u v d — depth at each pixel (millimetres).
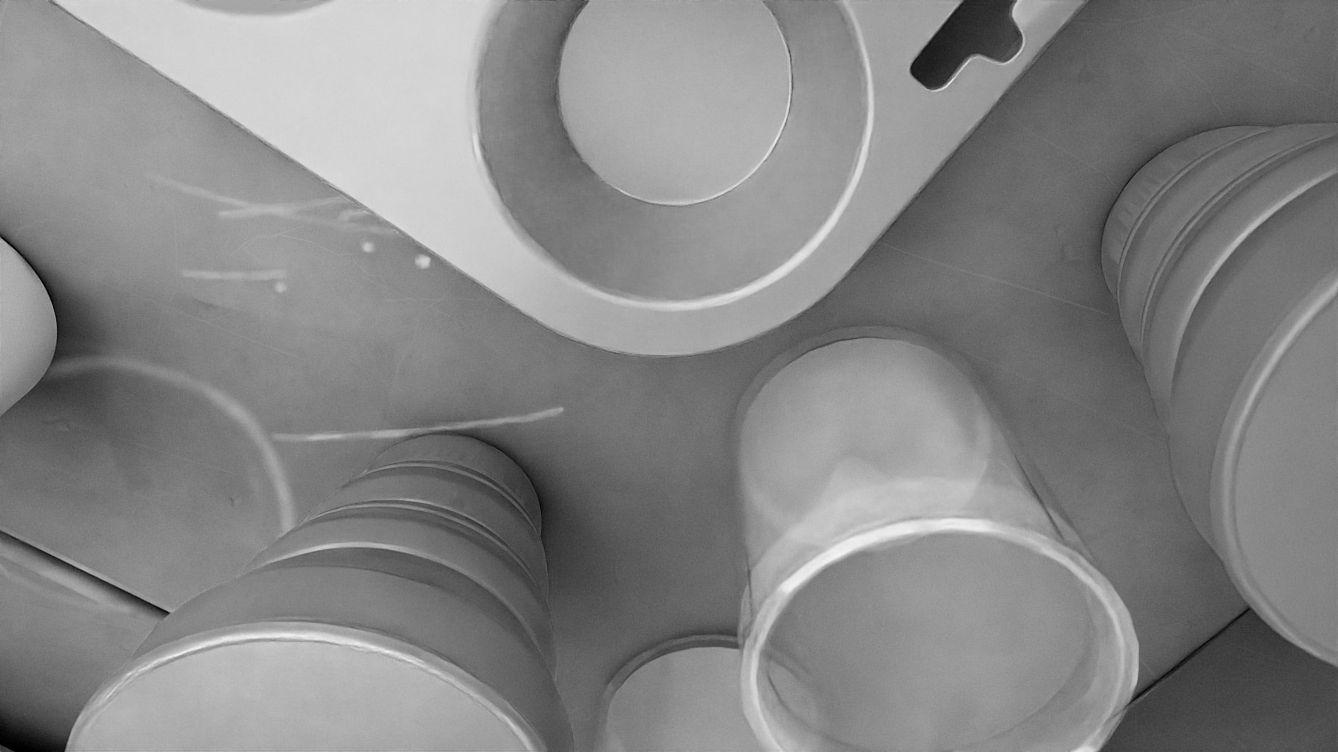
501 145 179
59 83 208
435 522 188
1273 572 138
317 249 222
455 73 166
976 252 220
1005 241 218
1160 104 205
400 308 228
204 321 230
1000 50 201
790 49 198
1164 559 254
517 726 153
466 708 152
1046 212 215
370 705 152
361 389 237
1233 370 131
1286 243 131
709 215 207
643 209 210
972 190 214
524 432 242
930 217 216
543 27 186
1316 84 203
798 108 199
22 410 241
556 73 202
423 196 175
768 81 202
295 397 239
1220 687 252
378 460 232
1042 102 206
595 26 198
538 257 179
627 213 207
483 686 151
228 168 215
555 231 186
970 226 217
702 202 212
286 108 169
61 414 242
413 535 181
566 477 247
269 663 149
